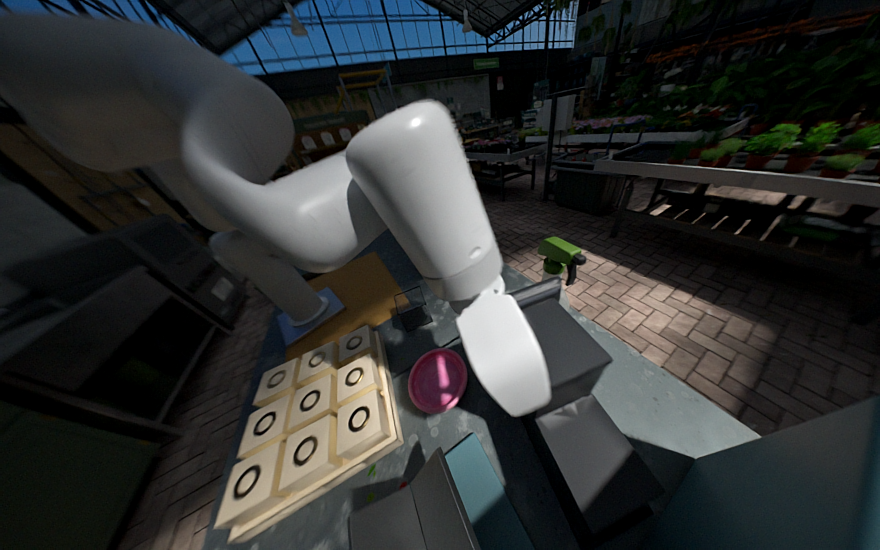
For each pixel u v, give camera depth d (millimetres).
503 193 3459
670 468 263
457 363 424
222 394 1435
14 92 129
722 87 3590
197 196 335
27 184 1405
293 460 285
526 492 271
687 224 1580
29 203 1370
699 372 1054
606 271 1777
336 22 8169
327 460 280
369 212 154
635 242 2028
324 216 128
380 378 404
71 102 140
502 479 286
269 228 119
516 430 328
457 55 10907
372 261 858
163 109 166
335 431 324
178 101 155
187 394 1480
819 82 2838
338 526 273
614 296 1549
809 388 906
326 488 297
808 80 2715
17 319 1081
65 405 874
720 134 1675
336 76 8973
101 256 1333
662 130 3077
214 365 1667
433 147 104
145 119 177
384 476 309
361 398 342
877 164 1051
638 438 294
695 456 267
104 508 841
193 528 887
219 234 430
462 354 453
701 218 1590
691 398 318
